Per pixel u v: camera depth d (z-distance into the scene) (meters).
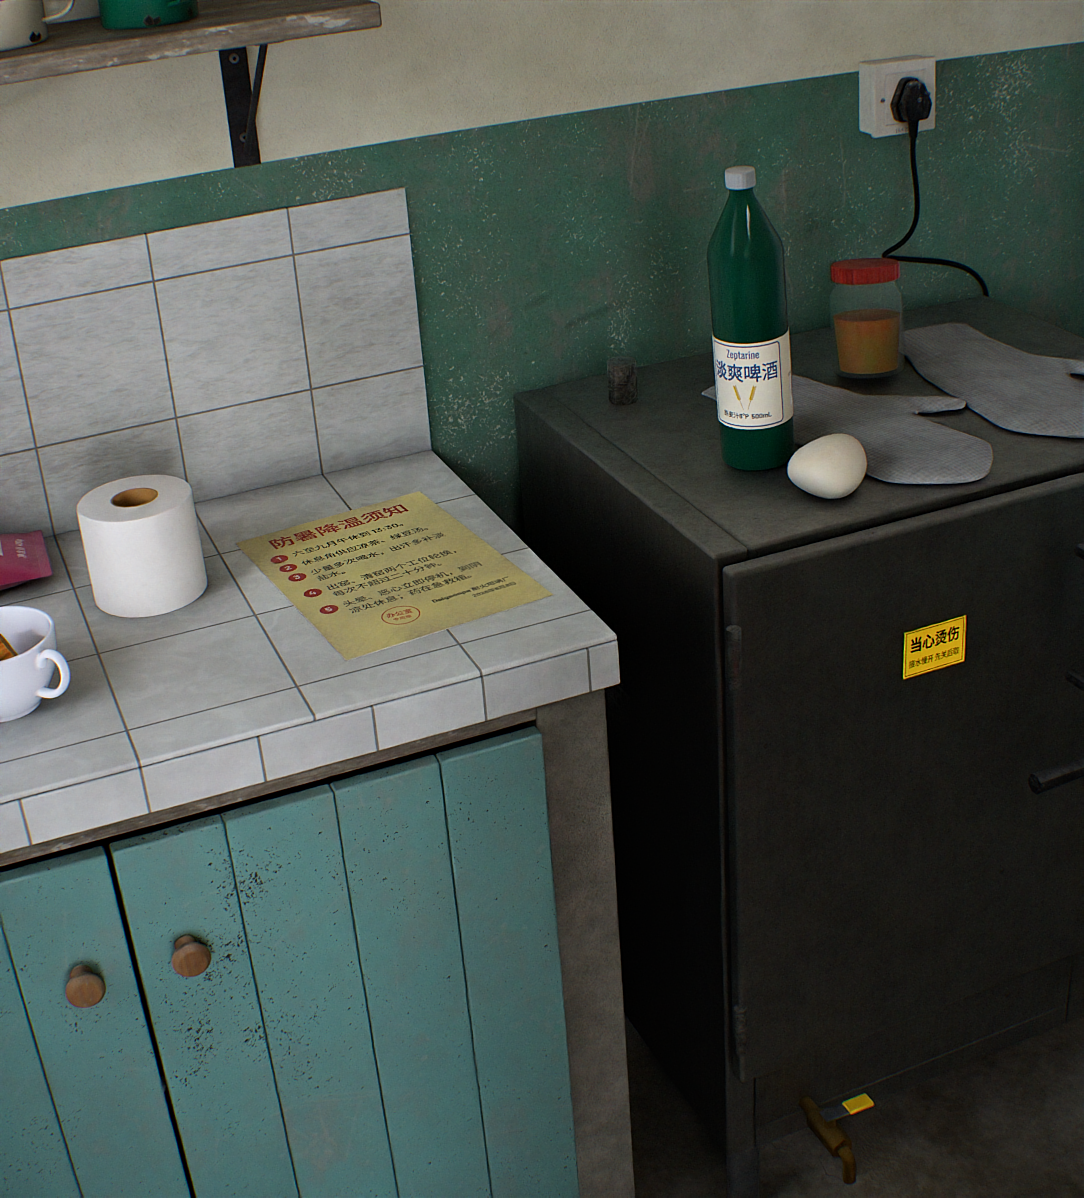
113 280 1.706
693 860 1.708
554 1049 1.689
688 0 1.841
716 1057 1.775
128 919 1.437
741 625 1.503
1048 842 1.781
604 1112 1.781
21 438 1.730
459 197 1.827
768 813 1.602
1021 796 1.735
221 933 1.479
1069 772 1.686
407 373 1.875
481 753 1.514
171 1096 1.527
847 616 1.547
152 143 1.675
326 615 1.574
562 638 1.505
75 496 1.777
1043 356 1.869
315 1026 1.560
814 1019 1.741
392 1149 1.658
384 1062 1.609
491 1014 1.638
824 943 1.702
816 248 2.028
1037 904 1.813
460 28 1.754
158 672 1.499
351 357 1.841
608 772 1.605
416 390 1.887
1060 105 2.088
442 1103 1.659
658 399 1.847
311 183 1.756
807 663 1.550
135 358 1.746
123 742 1.395
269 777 1.419
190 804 1.440
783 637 1.527
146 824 1.431
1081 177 2.144
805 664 1.549
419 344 1.867
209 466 1.825
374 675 1.469
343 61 1.719
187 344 1.763
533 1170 1.746
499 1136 1.707
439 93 1.773
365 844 1.503
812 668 1.554
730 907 1.656
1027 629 1.646
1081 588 1.654
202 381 1.785
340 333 1.826
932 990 1.799
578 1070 1.742
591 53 1.821
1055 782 1.680
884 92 1.939
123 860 1.412
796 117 1.949
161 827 1.953
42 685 1.433
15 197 1.642
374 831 1.501
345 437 1.875
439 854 1.539
